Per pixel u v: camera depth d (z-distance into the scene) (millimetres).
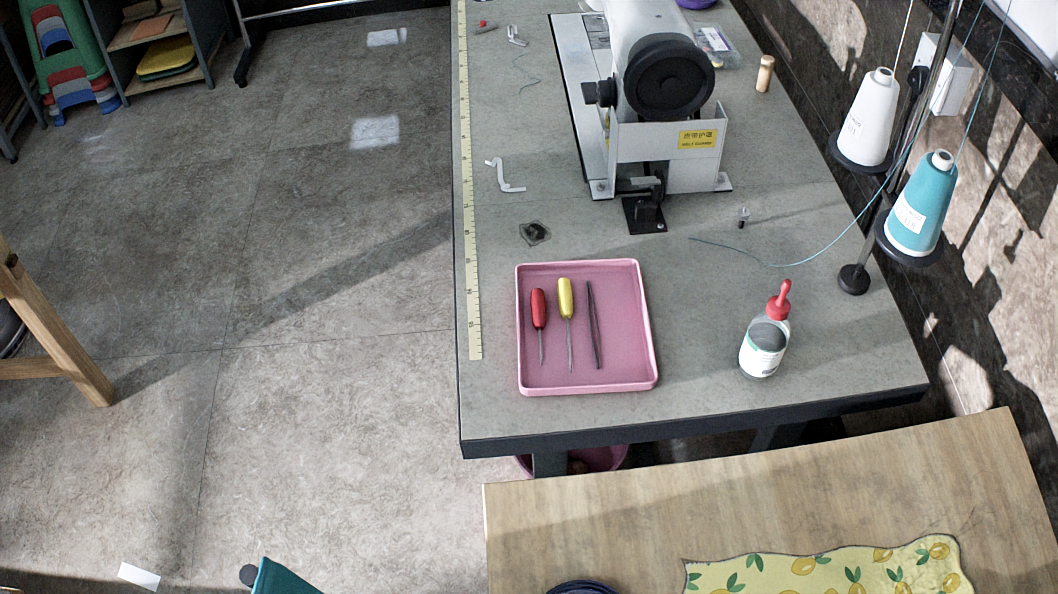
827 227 919
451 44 1232
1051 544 595
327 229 2026
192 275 1943
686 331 824
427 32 2686
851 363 784
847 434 1314
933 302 973
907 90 967
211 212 2104
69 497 1501
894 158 930
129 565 1399
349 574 1403
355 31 2732
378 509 1495
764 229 920
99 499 1502
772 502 667
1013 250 756
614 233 924
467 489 1520
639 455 1499
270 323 1822
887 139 732
